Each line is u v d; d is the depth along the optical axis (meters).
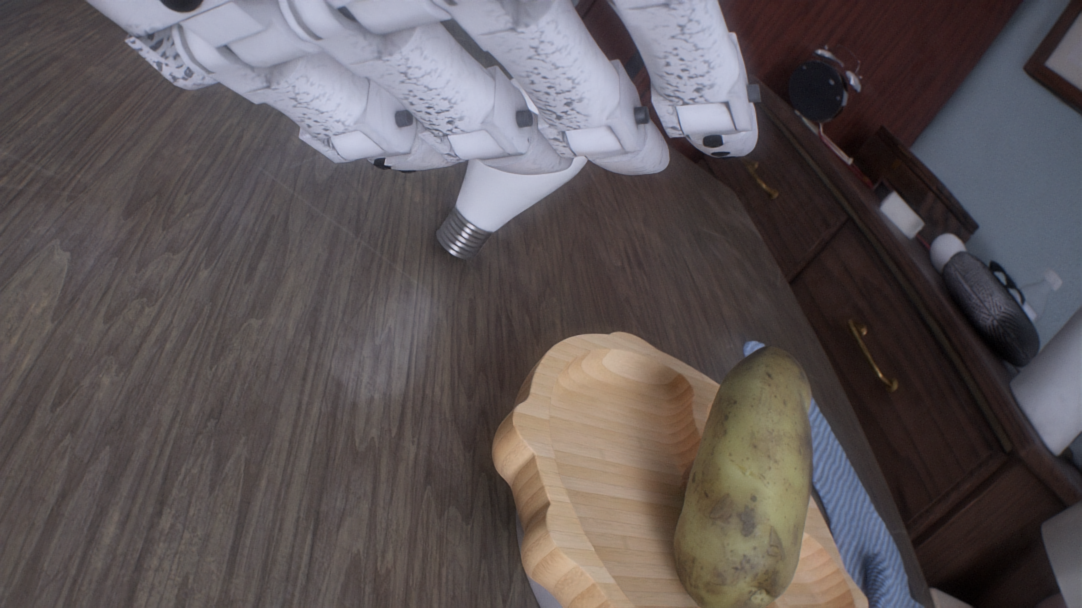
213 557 0.219
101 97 0.354
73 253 0.273
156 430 0.241
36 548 0.188
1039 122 1.070
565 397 0.309
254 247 0.336
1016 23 1.168
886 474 0.701
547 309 0.439
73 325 0.250
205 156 0.366
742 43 1.303
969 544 0.641
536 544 0.229
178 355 0.268
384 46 0.102
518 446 0.252
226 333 0.289
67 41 0.375
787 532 0.232
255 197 0.363
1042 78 1.054
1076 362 0.534
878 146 1.235
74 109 0.335
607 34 1.660
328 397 0.295
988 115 1.212
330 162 0.427
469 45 0.767
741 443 0.242
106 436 0.228
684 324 0.538
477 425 0.331
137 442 0.233
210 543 0.222
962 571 0.674
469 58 0.114
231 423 0.260
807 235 0.983
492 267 0.439
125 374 0.249
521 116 0.128
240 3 0.086
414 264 0.396
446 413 0.326
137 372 0.253
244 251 0.330
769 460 0.236
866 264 0.851
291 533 0.241
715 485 0.242
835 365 0.842
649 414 0.337
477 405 0.341
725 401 0.257
